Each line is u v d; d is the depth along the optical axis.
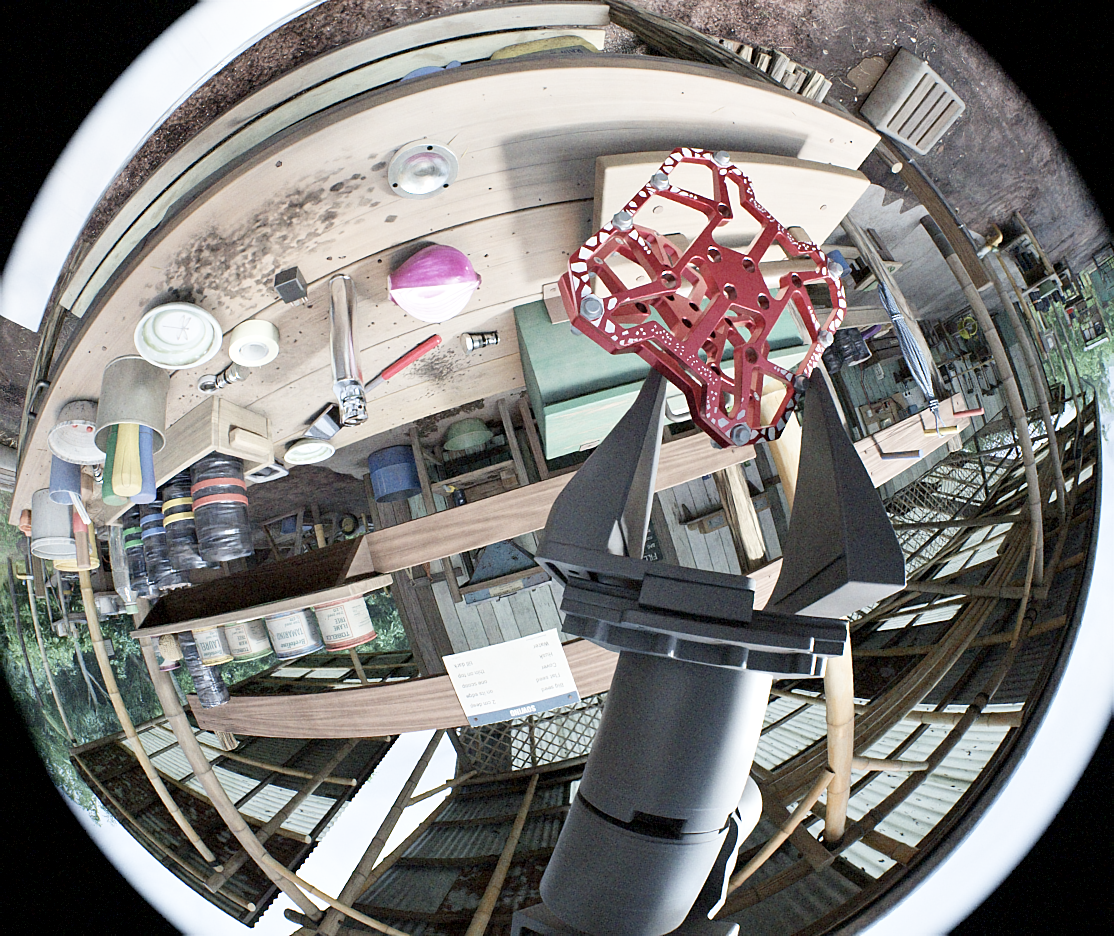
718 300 0.104
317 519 3.685
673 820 0.073
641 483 0.118
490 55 0.342
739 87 0.146
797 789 1.049
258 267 0.194
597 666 0.582
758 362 0.109
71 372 0.100
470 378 0.561
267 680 4.476
